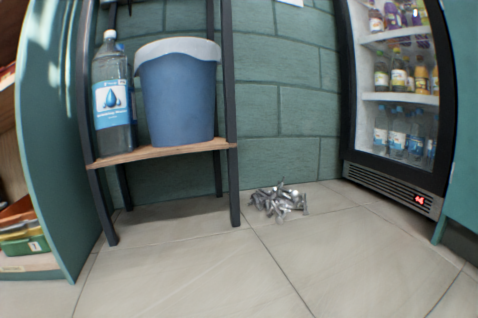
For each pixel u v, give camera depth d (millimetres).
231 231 503
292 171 795
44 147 251
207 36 480
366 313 246
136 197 659
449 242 331
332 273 341
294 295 304
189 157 662
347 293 291
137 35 437
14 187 453
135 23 412
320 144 784
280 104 672
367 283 303
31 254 291
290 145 747
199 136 449
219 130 653
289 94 663
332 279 327
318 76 659
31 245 279
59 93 276
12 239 254
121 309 273
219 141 465
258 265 380
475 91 151
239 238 471
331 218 538
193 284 337
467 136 214
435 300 220
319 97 696
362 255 377
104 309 267
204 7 449
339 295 290
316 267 361
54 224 279
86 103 307
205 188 723
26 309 213
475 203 221
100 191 388
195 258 406
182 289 326
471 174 224
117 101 335
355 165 729
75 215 367
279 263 382
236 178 468
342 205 614
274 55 587
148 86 375
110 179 606
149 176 646
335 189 755
